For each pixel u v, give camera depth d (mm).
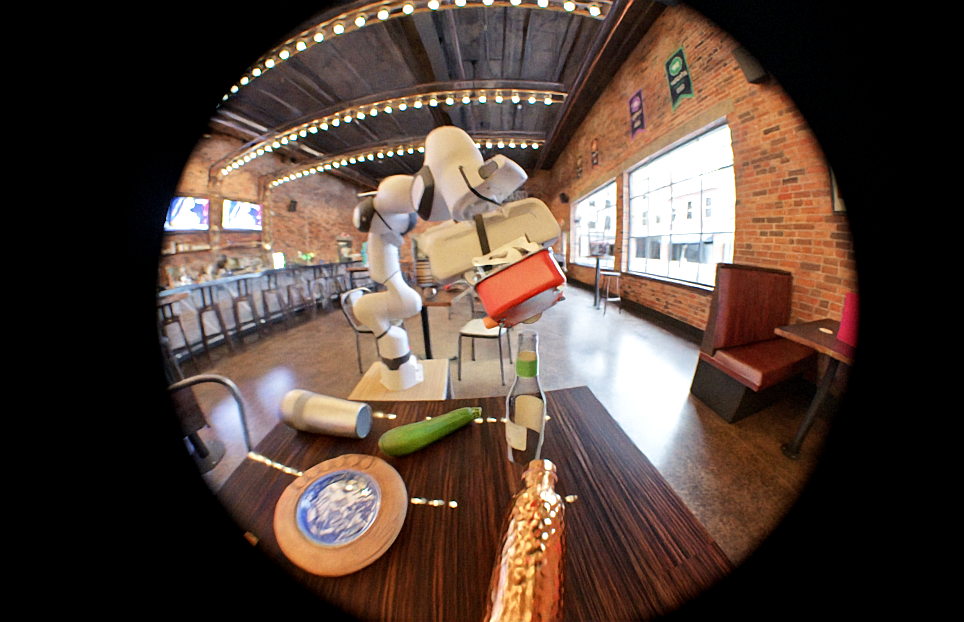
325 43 1907
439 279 292
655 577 122
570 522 217
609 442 351
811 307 1032
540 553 139
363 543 153
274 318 3384
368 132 5677
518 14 2167
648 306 3760
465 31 2531
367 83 3496
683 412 1291
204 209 2550
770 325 1247
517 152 8526
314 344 2477
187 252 2281
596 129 5047
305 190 6492
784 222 1237
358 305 696
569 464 314
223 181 3059
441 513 230
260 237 4754
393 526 184
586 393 507
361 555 138
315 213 7271
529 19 2276
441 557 171
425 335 1970
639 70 2738
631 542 174
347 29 1149
